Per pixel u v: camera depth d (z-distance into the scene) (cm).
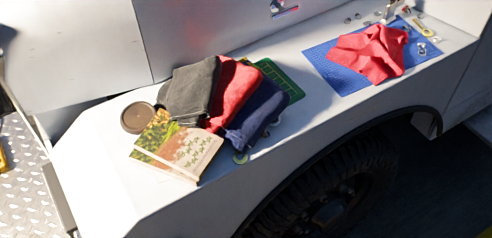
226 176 97.2
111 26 96.0
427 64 117.9
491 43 131.7
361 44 121.6
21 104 103.1
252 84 98.9
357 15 131.0
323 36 125.2
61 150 108.1
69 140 107.4
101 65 102.7
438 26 128.0
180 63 113.1
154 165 95.3
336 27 127.7
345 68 116.7
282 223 136.9
